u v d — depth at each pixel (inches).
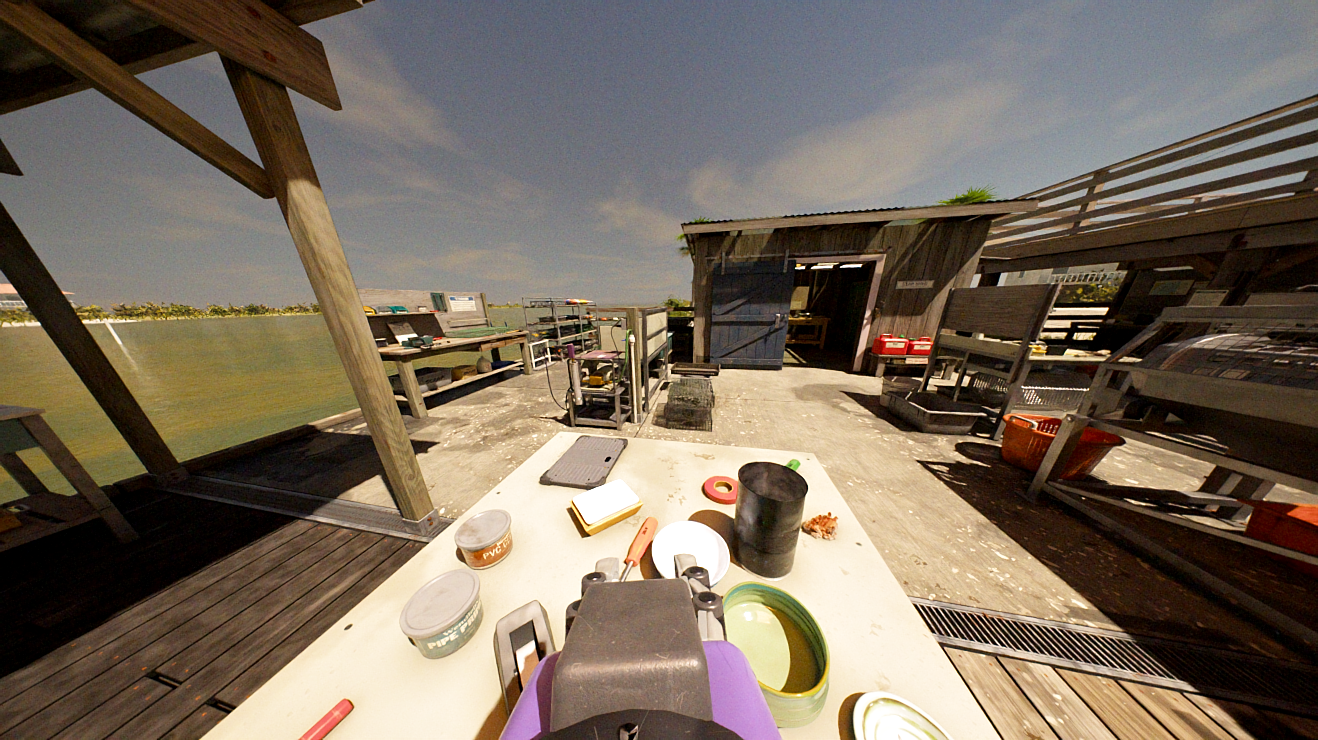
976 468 73.52
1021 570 46.04
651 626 2.63
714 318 174.27
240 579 46.66
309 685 12.96
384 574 47.12
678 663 2.24
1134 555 48.36
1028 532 53.40
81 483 49.92
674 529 19.55
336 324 41.96
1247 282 115.17
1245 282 115.44
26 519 49.20
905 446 84.94
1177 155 125.32
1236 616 39.02
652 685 2.17
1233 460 39.55
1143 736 28.58
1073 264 168.11
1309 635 33.01
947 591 42.95
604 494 24.06
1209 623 38.25
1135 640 36.55
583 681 2.18
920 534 53.35
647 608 2.90
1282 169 101.81
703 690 2.17
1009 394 83.38
